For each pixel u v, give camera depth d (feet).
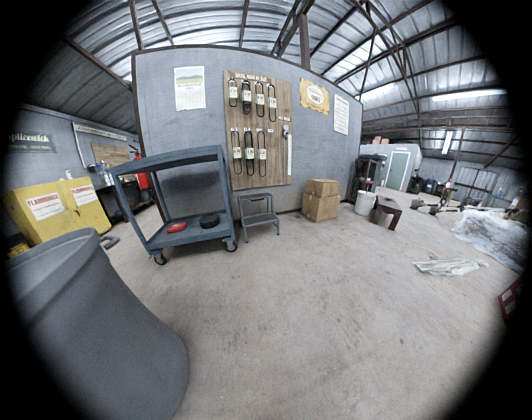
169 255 2.795
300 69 2.902
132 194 7.047
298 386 0.673
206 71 2.154
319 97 3.623
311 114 3.876
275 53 5.038
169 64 1.642
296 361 0.931
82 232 0.435
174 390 0.426
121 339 0.292
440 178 9.556
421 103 5.044
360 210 4.833
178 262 2.583
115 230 4.051
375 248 2.644
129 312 0.464
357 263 2.307
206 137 3.078
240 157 3.465
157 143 2.531
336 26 2.580
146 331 0.531
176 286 1.925
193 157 1.787
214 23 2.172
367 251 2.605
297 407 0.483
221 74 2.346
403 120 8.820
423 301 0.972
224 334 1.261
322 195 4.046
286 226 4.308
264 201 4.792
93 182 3.377
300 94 3.376
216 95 2.613
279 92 3.109
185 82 2.088
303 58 2.780
